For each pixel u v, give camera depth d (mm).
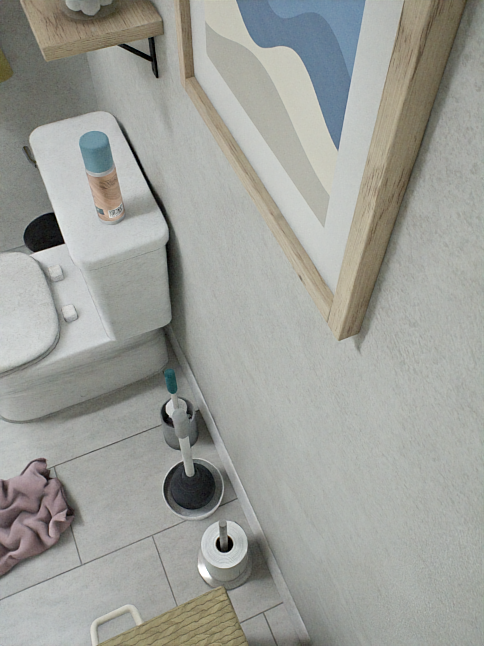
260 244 760
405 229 428
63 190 1326
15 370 1489
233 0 544
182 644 995
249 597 1599
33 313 1543
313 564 1127
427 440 508
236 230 842
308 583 1240
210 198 918
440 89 341
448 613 592
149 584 1612
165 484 1721
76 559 1644
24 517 1668
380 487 652
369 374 576
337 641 1163
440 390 459
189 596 1598
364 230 434
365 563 804
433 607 625
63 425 1856
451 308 407
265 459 1219
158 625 1010
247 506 1650
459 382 429
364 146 418
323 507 912
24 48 1579
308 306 672
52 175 1351
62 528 1652
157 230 1269
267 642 1541
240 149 667
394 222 434
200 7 633
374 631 879
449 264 392
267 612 1579
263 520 1524
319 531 990
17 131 1764
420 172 387
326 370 688
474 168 337
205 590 1607
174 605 1585
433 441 498
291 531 1220
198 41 678
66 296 1631
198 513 1711
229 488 1758
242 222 802
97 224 1273
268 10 484
